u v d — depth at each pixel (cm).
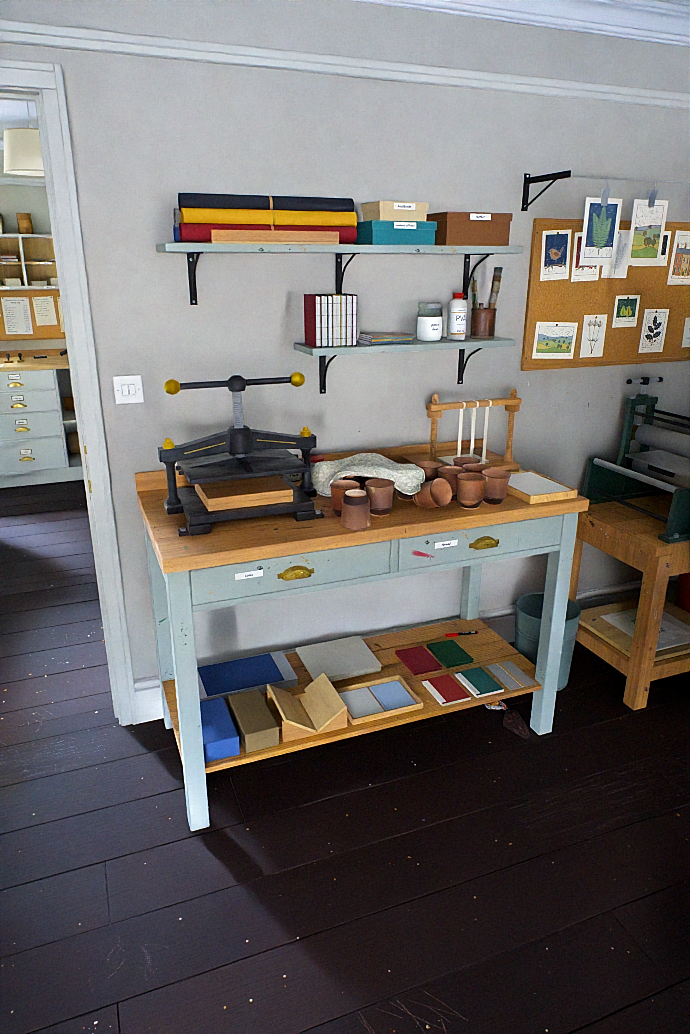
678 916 178.2
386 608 279.0
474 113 228.7
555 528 218.9
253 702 219.9
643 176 259.2
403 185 227.8
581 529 277.1
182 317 215.8
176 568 174.0
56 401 508.2
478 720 254.4
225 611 253.3
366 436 251.7
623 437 276.9
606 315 271.3
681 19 238.9
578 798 217.5
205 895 184.5
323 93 210.2
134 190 200.1
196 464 195.7
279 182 213.6
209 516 187.1
